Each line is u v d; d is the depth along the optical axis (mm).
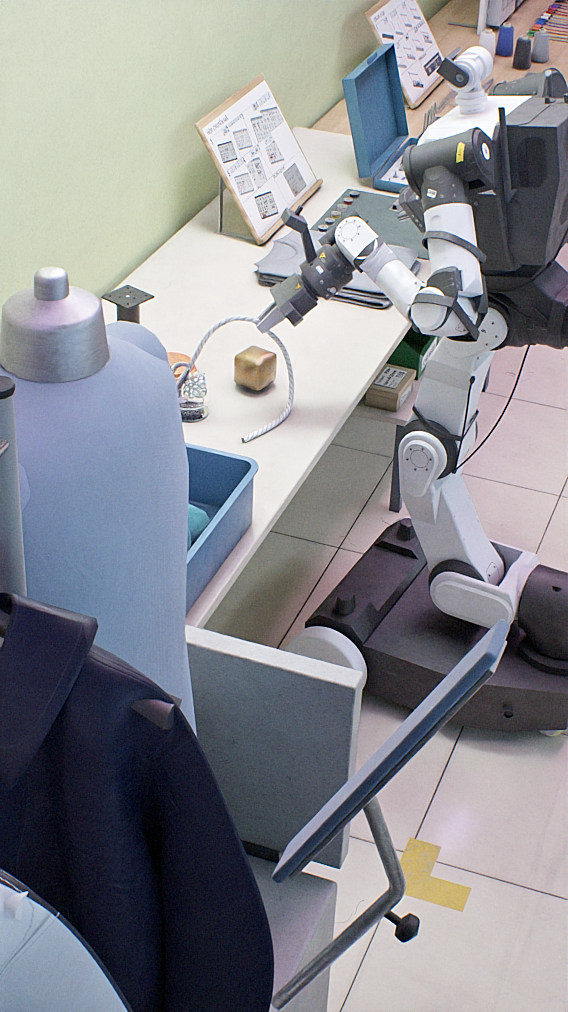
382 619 3621
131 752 1355
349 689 2161
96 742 1317
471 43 5508
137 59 3481
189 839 1377
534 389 4935
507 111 2996
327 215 3998
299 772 2278
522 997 2928
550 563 4135
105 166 3453
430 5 5789
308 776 2276
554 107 2981
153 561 1768
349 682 2166
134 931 1430
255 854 2404
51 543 1630
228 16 3932
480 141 2820
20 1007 1225
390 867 1910
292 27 4403
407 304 2889
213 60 3905
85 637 1318
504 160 2904
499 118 2869
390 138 4376
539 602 3449
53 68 3117
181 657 1940
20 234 3149
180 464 1828
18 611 1321
